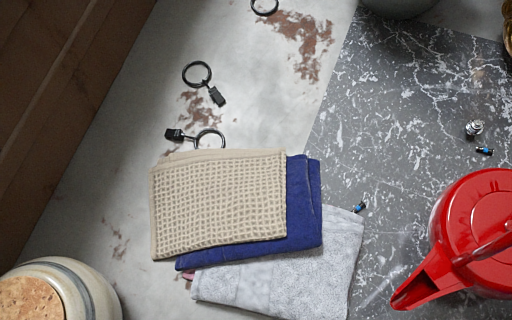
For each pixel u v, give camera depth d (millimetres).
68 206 587
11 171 498
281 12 669
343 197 566
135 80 645
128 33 642
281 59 642
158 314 535
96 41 577
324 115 605
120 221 576
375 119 599
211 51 654
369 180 571
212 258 517
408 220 551
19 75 471
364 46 637
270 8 673
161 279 548
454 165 571
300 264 516
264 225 509
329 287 504
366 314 518
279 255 521
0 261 536
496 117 589
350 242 517
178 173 575
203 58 651
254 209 519
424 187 564
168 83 640
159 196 574
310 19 662
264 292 507
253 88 629
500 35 633
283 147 582
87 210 584
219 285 514
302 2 673
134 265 556
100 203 586
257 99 623
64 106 558
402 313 516
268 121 611
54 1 485
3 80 453
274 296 505
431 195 560
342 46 640
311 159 578
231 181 547
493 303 513
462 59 621
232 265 522
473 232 443
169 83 640
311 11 667
